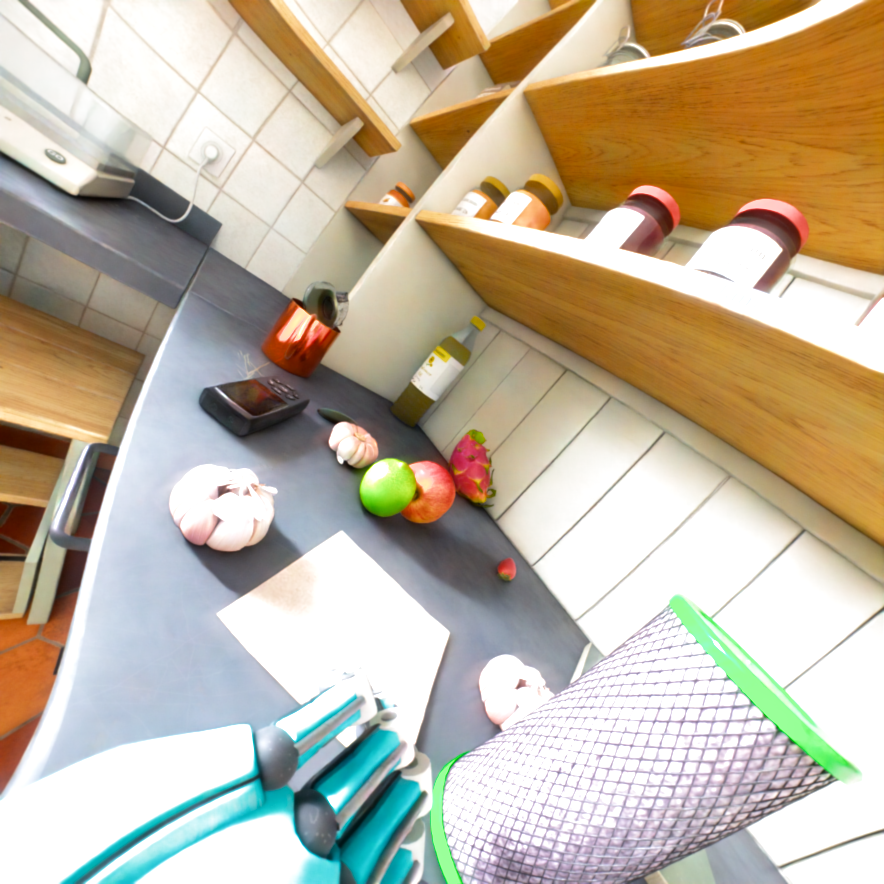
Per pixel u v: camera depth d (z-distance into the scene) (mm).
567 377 544
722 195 383
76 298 632
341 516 268
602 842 79
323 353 467
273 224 795
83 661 85
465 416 657
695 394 329
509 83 676
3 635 469
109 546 120
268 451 268
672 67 288
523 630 312
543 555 474
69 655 84
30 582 454
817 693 246
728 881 180
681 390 348
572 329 450
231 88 568
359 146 780
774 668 273
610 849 78
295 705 126
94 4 425
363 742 59
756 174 324
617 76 339
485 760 121
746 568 320
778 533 312
